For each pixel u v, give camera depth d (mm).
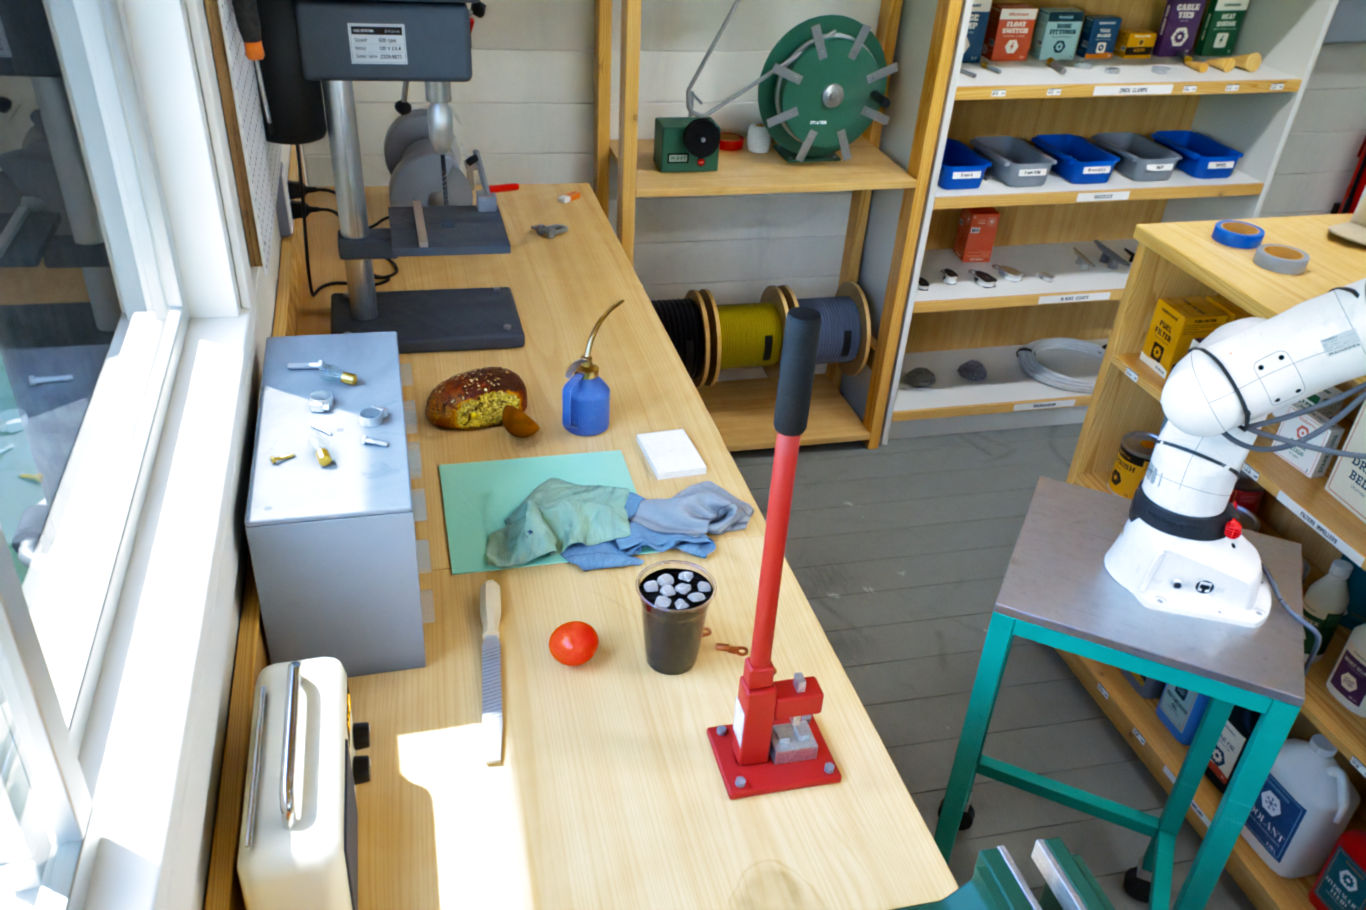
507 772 1239
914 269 3284
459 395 1806
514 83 3116
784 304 3378
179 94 1347
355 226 1980
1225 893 2256
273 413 1385
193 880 894
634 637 1433
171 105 1351
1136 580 1634
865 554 3114
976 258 3631
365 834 1163
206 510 1144
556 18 3052
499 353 2067
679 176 3025
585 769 1248
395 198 2328
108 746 884
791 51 3013
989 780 2457
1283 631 1592
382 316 2097
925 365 3842
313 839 970
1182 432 1562
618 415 1903
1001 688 2699
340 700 1116
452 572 1518
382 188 2744
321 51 1793
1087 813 2170
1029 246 3779
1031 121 3550
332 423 1373
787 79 2977
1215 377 1407
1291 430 2078
